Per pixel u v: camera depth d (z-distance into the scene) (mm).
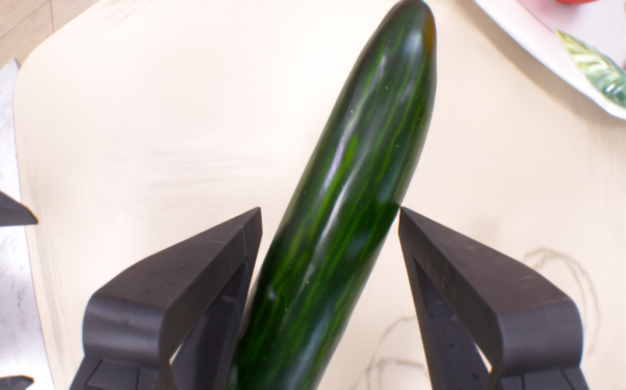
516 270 82
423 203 251
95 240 264
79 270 257
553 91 270
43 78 325
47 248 265
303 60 299
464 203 248
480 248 97
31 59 337
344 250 127
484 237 239
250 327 126
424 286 117
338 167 129
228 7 327
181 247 105
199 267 94
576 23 279
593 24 278
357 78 137
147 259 96
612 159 246
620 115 230
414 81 135
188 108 295
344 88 143
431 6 308
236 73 301
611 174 242
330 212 126
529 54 284
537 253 231
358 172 128
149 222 265
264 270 132
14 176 448
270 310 125
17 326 378
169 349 76
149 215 267
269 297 126
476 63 285
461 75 282
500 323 66
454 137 265
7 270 403
